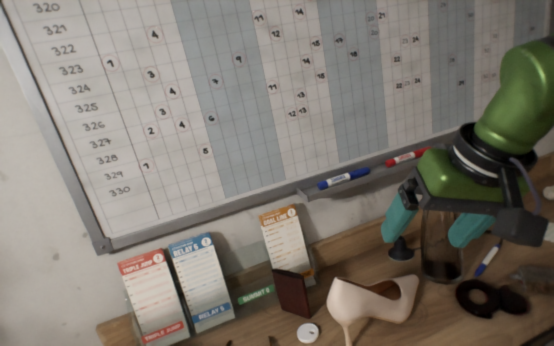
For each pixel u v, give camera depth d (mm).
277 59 574
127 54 493
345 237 729
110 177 529
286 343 549
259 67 567
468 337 488
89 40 473
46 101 473
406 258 695
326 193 610
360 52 626
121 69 496
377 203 758
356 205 738
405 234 791
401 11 634
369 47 630
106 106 501
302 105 613
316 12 577
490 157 261
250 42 551
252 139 596
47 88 470
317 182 664
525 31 759
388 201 768
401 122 702
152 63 508
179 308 603
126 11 479
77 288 572
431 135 741
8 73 463
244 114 579
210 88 548
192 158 567
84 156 509
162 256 587
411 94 693
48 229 532
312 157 649
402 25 643
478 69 739
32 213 518
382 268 687
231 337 587
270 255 655
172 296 597
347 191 720
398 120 698
